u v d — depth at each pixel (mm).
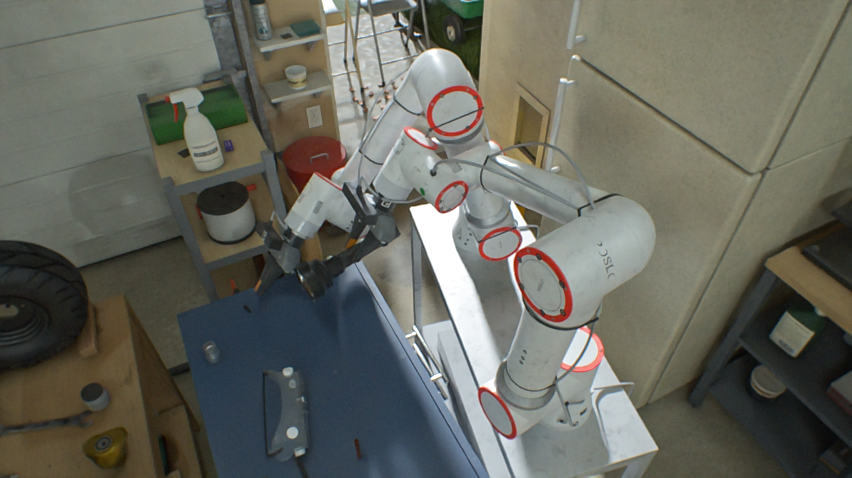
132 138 2427
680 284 1681
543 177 1008
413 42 4390
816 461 1878
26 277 1277
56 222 2499
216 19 2276
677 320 1746
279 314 1361
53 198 2425
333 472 1090
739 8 1232
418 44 4366
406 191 1201
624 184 1762
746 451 2071
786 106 1218
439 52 1214
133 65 2243
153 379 1846
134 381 1422
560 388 1122
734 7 1242
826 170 1536
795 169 1438
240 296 1400
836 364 1797
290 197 2383
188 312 1364
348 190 1220
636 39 1527
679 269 1665
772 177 1403
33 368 1447
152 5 2140
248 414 1175
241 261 2610
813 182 1545
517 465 1204
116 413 1360
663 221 1660
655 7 1435
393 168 1173
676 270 1677
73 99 2218
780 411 2010
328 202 1326
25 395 1392
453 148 1245
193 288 2625
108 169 2462
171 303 2562
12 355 1387
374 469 1094
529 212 3001
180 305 2554
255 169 1927
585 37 1700
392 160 1174
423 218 1753
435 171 1101
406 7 3828
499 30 2893
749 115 1296
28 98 2140
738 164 1368
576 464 1205
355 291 1412
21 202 2373
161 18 2183
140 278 2668
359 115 3657
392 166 1174
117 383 1418
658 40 1461
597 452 1224
